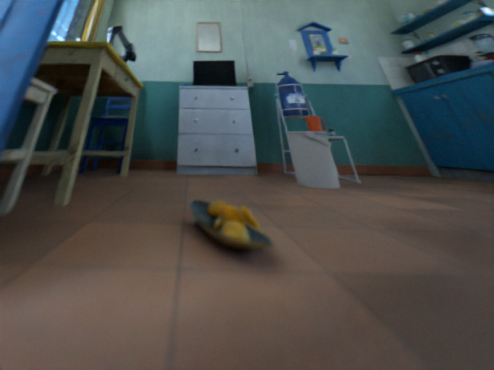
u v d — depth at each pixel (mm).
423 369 267
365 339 308
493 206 1083
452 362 277
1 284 410
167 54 3133
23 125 1723
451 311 365
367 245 611
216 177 1901
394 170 2367
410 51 3022
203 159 2101
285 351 287
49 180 1568
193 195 1186
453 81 2178
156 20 3451
